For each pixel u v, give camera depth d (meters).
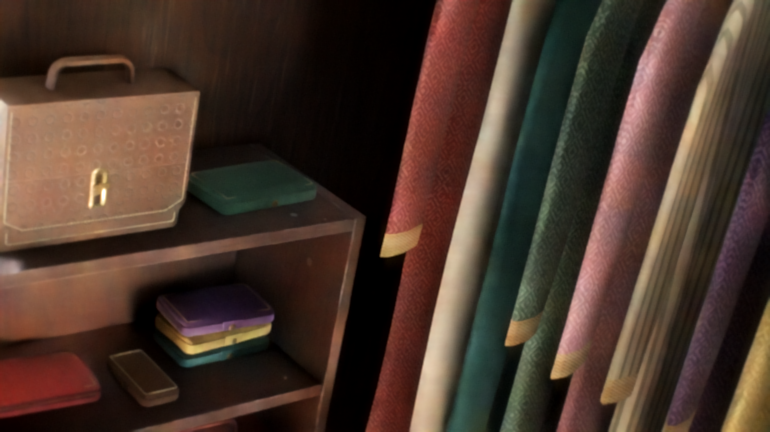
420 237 1.877
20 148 1.435
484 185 1.757
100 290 1.889
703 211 1.495
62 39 1.677
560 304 1.694
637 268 1.623
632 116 1.458
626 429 1.607
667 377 1.671
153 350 1.888
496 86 1.696
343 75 2.030
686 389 1.444
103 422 1.693
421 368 2.018
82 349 1.851
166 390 1.761
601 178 1.636
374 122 2.120
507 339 1.642
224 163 1.874
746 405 1.381
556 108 1.667
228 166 1.800
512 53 1.683
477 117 1.841
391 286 2.331
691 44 1.486
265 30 1.890
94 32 1.704
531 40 1.700
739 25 1.377
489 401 1.851
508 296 1.775
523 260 1.756
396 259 2.307
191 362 1.859
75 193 1.512
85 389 1.717
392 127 2.152
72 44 1.690
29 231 1.492
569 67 1.647
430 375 1.875
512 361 1.896
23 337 1.834
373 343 2.369
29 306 1.817
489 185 1.762
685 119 1.552
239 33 1.862
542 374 1.740
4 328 1.805
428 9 2.085
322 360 1.888
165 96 1.535
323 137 2.061
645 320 1.524
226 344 1.883
